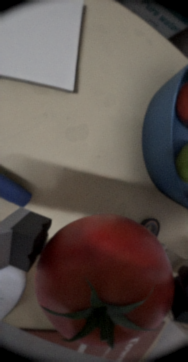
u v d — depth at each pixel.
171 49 0.207
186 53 0.439
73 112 0.159
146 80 0.193
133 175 0.200
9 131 0.137
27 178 0.148
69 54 0.142
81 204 0.174
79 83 0.158
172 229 0.245
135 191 0.204
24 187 0.148
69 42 0.141
